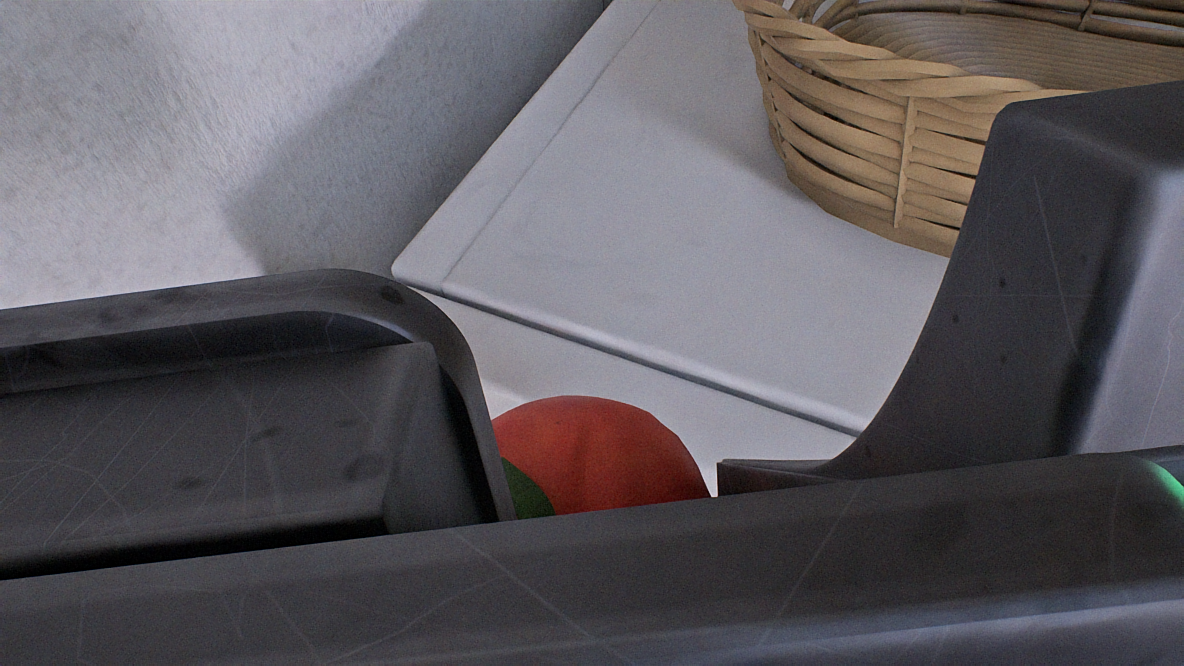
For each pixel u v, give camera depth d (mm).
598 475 124
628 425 133
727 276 256
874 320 240
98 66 256
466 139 485
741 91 322
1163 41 306
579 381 235
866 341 235
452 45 439
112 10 254
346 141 381
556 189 290
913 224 247
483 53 472
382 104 398
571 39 580
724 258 261
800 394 224
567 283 259
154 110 280
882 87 202
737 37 349
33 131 243
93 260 275
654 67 338
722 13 363
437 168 464
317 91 352
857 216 263
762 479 98
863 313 242
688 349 237
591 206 283
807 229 267
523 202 287
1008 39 317
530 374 238
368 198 411
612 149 303
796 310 244
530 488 122
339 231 397
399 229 447
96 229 273
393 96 404
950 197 230
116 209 278
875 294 246
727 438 219
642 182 289
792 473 84
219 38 296
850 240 263
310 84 347
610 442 128
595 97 327
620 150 302
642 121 313
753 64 334
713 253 263
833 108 226
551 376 237
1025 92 184
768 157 294
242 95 314
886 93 207
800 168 260
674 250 265
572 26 575
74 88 251
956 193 227
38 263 257
